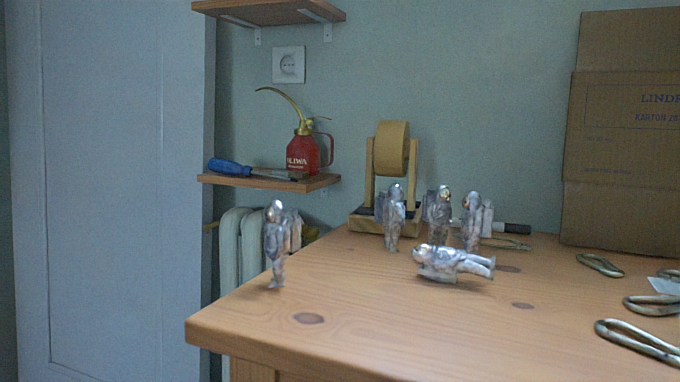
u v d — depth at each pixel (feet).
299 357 1.178
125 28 3.235
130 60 3.243
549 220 2.523
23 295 3.973
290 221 1.577
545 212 2.525
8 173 4.067
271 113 3.153
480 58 2.534
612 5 2.242
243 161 3.317
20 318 4.023
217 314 1.373
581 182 2.204
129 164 3.342
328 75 2.930
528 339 1.268
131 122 3.295
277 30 3.029
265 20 2.861
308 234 2.790
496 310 1.453
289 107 3.086
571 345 1.241
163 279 3.264
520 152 2.528
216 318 1.346
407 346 1.212
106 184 3.462
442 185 2.034
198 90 2.977
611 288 1.670
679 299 1.530
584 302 1.535
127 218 3.403
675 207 2.044
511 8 2.429
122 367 3.578
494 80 2.523
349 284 1.642
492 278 1.603
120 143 3.360
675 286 1.700
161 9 3.039
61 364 3.894
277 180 2.650
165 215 3.199
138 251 3.387
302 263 1.857
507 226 2.415
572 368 1.126
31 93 3.677
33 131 3.711
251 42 3.126
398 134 2.302
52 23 3.544
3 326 4.154
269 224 1.558
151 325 3.403
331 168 3.030
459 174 2.687
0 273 4.085
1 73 3.933
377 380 1.092
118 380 3.612
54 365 3.881
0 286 4.095
